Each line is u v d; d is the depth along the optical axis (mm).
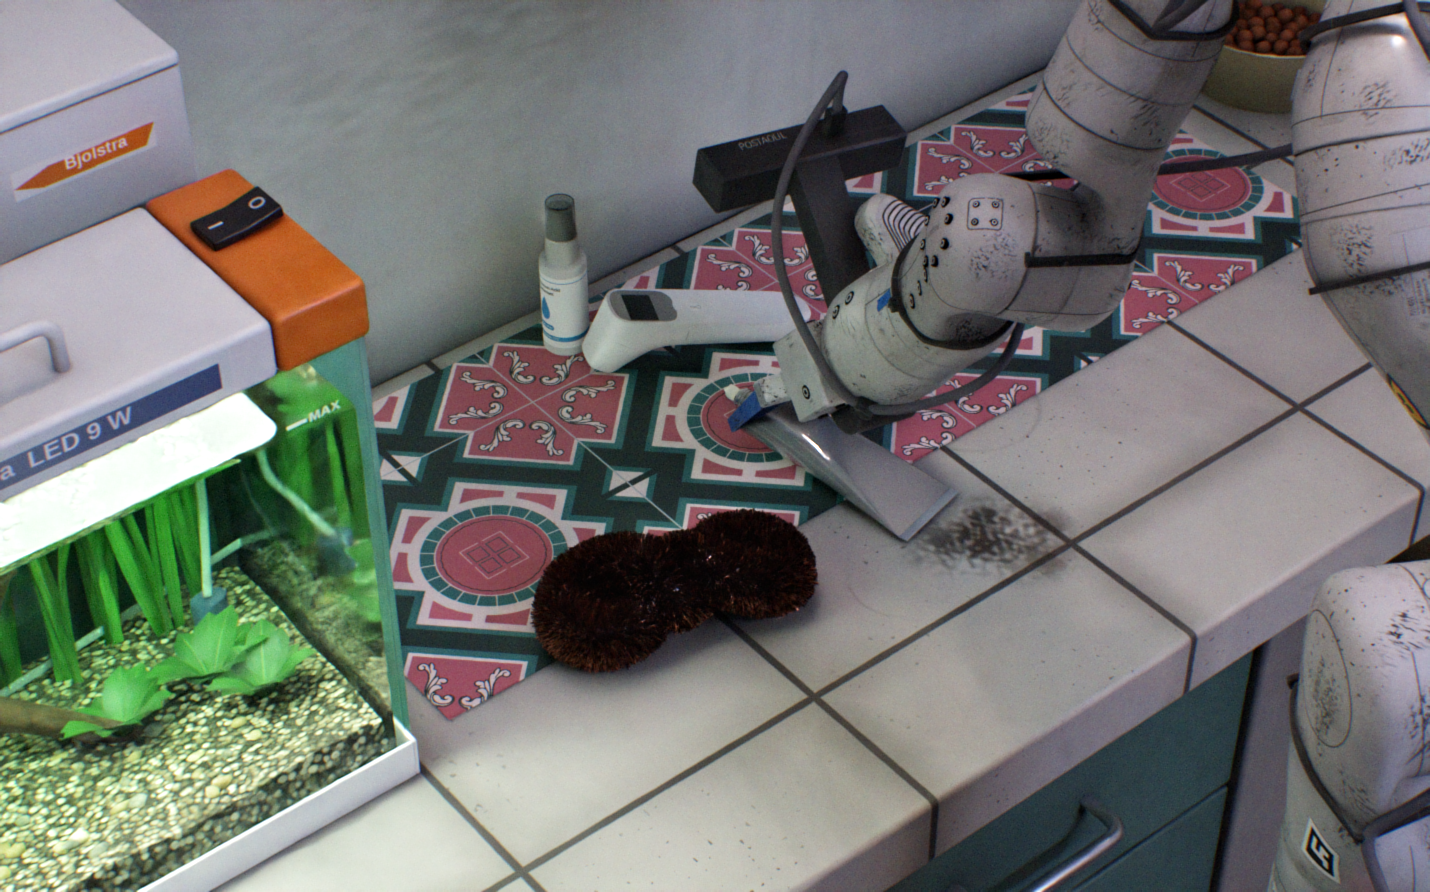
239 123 1503
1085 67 1217
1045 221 1278
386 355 1678
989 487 1588
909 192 1818
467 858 1369
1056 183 1826
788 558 1480
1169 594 1517
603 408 1642
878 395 1439
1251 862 1769
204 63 1464
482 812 1393
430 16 1553
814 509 1570
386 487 1587
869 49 1827
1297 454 1610
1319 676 1118
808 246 1487
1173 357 1683
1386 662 1078
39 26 1252
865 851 1376
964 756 1422
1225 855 1739
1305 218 1122
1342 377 1667
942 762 1419
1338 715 1105
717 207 1466
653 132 1730
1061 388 1659
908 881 1480
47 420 1120
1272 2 1969
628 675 1469
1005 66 1937
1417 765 1098
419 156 1606
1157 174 1310
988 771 1418
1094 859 1535
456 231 1660
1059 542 1551
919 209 1803
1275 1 1968
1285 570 1532
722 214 1818
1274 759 1704
